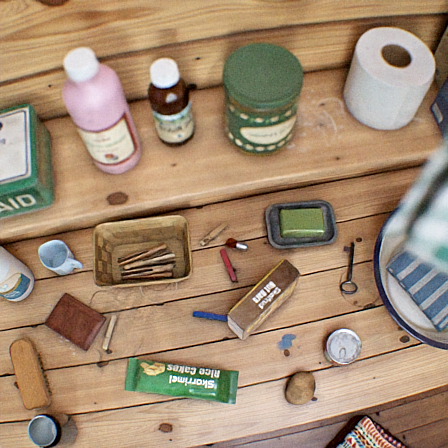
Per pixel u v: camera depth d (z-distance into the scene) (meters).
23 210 0.629
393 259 1.006
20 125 0.602
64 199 0.643
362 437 1.452
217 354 0.965
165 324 0.989
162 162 0.661
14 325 0.988
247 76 0.568
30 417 0.915
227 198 1.083
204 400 0.930
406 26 0.652
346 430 1.516
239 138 0.637
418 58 0.603
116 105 0.537
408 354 0.955
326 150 0.665
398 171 1.112
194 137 0.675
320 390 0.933
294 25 0.630
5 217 0.632
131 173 0.656
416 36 0.676
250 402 0.928
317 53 0.682
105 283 0.979
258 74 0.569
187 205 1.075
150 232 1.027
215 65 0.667
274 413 0.919
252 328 0.923
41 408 0.888
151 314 0.997
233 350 0.967
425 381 0.932
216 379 0.882
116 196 0.644
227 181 0.649
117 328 0.986
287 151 0.665
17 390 0.936
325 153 0.663
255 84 0.563
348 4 0.595
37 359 0.924
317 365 0.952
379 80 0.589
